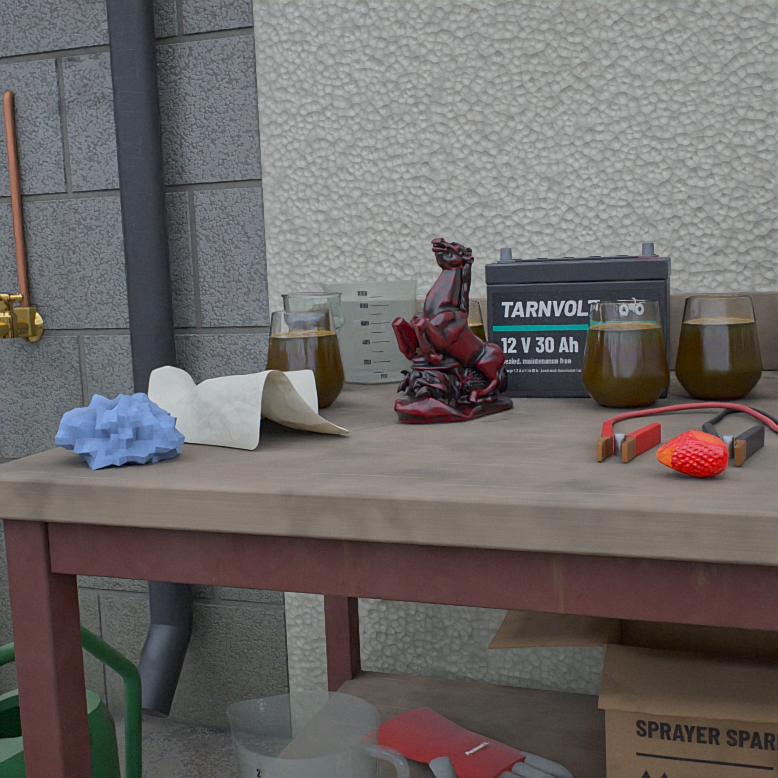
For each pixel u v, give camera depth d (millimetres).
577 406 1031
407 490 689
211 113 1531
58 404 1697
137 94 1485
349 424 972
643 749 1042
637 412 949
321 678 1606
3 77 1645
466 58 1397
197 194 1558
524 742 1251
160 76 1551
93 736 1146
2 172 1671
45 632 816
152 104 1501
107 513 756
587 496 653
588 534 637
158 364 1539
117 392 1655
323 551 728
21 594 818
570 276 1070
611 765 1056
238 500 717
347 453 828
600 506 633
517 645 1071
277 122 1502
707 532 613
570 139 1366
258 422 846
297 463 795
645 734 1038
